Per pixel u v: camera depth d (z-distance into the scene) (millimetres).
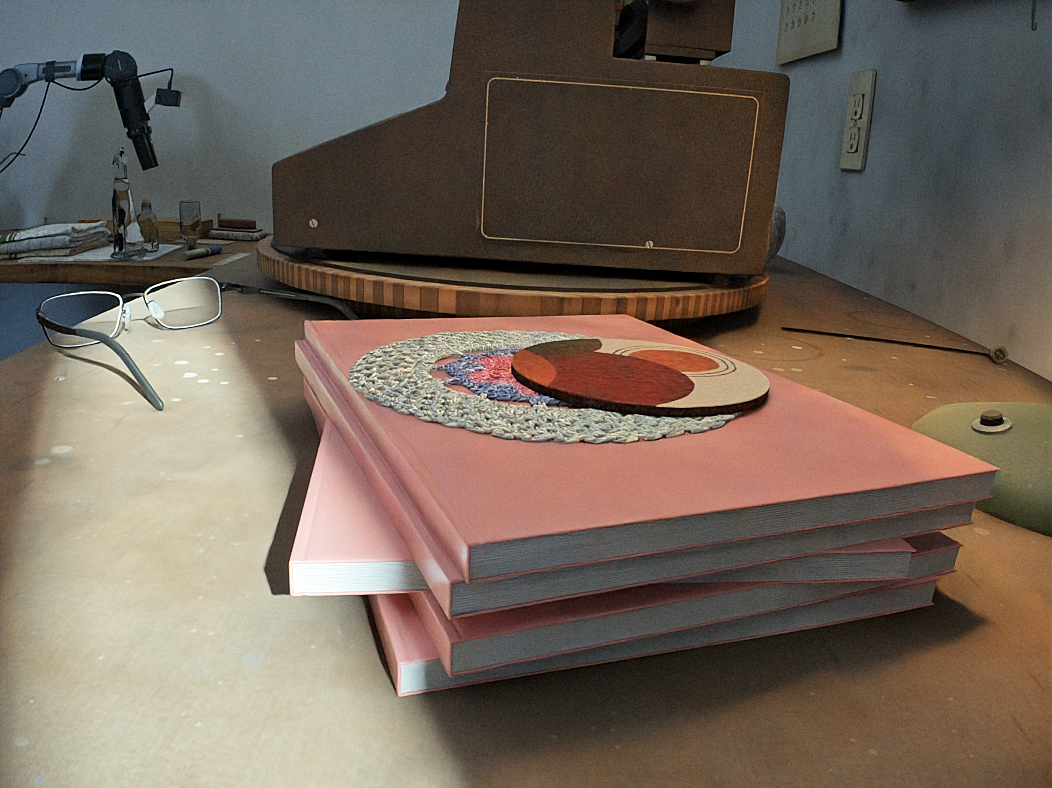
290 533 269
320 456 261
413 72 1841
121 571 238
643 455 227
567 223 575
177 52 1817
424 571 191
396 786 165
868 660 218
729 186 567
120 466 312
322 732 179
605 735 184
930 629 235
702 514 195
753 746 183
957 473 229
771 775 175
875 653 222
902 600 244
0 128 1855
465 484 200
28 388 397
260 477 311
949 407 394
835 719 194
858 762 179
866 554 221
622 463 220
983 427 346
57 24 1773
